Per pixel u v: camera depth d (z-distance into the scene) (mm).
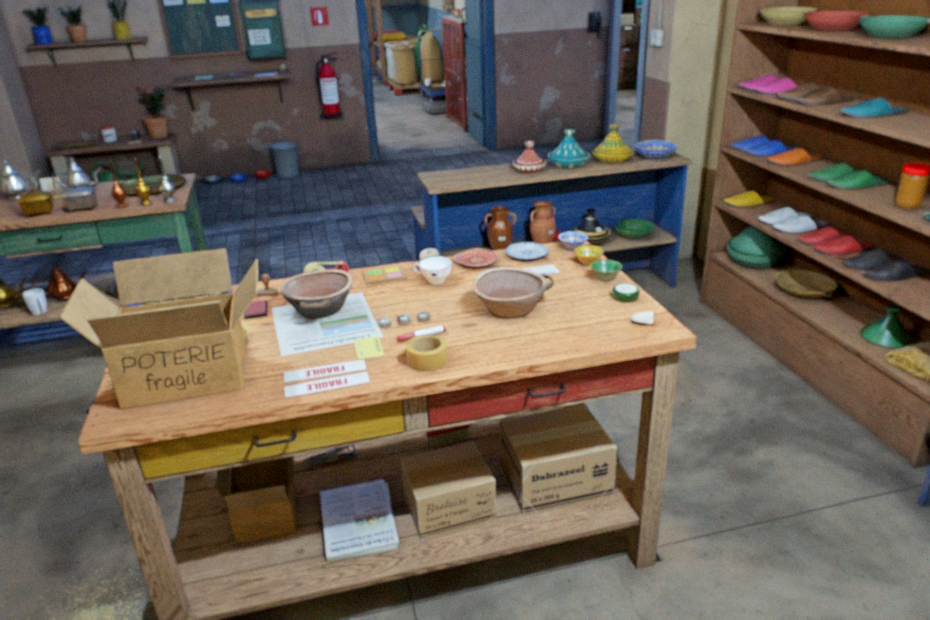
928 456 2581
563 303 2039
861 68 2932
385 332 1924
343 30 6198
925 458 2582
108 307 1711
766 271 3466
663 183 3955
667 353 1873
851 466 2614
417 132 7835
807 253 2973
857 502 2446
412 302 2085
